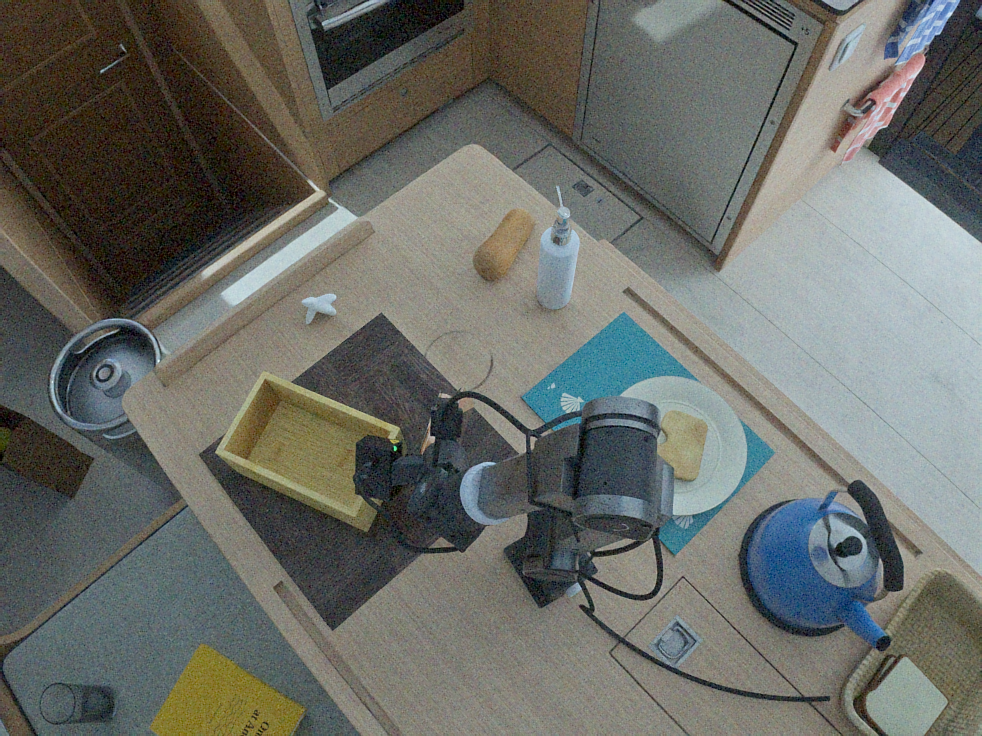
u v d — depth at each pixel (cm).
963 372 183.4
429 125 222.4
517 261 109.5
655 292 106.9
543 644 85.6
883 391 181.3
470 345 103.4
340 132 193.5
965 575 87.6
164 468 95.7
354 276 108.7
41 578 162.3
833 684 82.5
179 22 213.4
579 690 83.2
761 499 93.0
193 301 195.6
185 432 98.0
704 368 101.4
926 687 79.0
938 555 89.0
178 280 243.7
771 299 193.7
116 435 126.9
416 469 81.0
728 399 99.2
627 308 105.7
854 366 184.6
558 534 71.8
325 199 206.4
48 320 193.9
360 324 105.1
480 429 97.5
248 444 93.6
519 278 108.2
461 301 106.5
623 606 87.4
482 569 89.7
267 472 86.1
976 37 245.1
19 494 171.5
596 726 81.3
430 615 87.3
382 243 111.3
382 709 83.7
